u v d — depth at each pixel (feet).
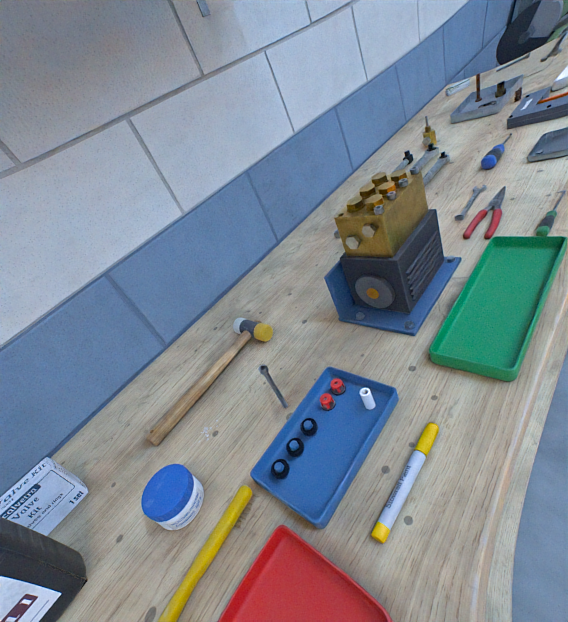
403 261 1.778
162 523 1.511
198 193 2.800
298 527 1.359
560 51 4.275
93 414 2.482
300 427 1.637
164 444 1.987
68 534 1.772
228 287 3.131
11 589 1.355
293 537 1.315
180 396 2.257
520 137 3.144
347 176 4.123
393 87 4.525
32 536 1.454
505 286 1.864
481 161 2.922
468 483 1.241
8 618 1.375
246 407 1.952
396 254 1.772
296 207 3.588
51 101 2.062
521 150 2.955
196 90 2.668
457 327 1.785
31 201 2.054
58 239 2.177
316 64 3.508
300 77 3.382
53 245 2.162
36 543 1.434
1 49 1.935
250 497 1.444
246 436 1.799
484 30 6.147
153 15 2.390
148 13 2.368
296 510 1.344
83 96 2.164
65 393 2.325
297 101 3.398
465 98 4.652
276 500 1.478
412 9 4.560
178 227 2.719
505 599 2.609
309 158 3.623
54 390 2.277
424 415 1.506
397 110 4.663
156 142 2.515
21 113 1.982
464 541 1.126
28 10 1.999
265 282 2.976
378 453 1.459
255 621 1.181
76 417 2.393
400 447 1.442
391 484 1.345
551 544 3.340
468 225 2.438
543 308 1.675
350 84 3.915
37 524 1.782
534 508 3.521
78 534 1.746
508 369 1.422
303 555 1.266
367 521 1.278
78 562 1.544
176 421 2.040
